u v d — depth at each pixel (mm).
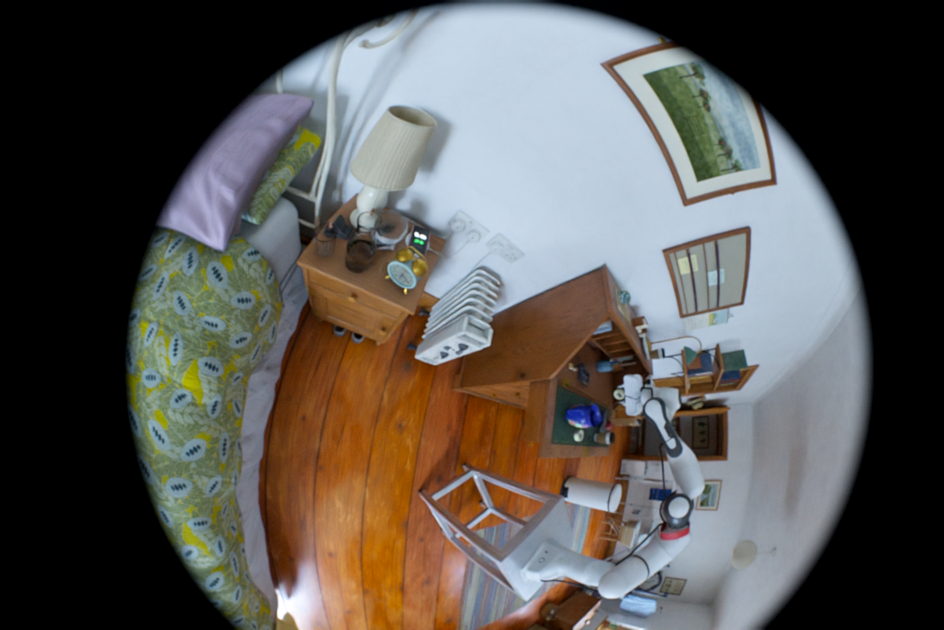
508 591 1338
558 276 884
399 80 146
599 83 140
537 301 994
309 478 706
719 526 1631
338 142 288
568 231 643
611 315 690
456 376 1362
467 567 1161
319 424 805
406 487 1051
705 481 2216
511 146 377
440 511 865
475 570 1194
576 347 740
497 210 608
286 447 660
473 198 568
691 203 351
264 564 285
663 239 538
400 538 938
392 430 1067
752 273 433
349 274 488
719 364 987
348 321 786
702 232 430
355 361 981
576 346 741
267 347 444
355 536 772
